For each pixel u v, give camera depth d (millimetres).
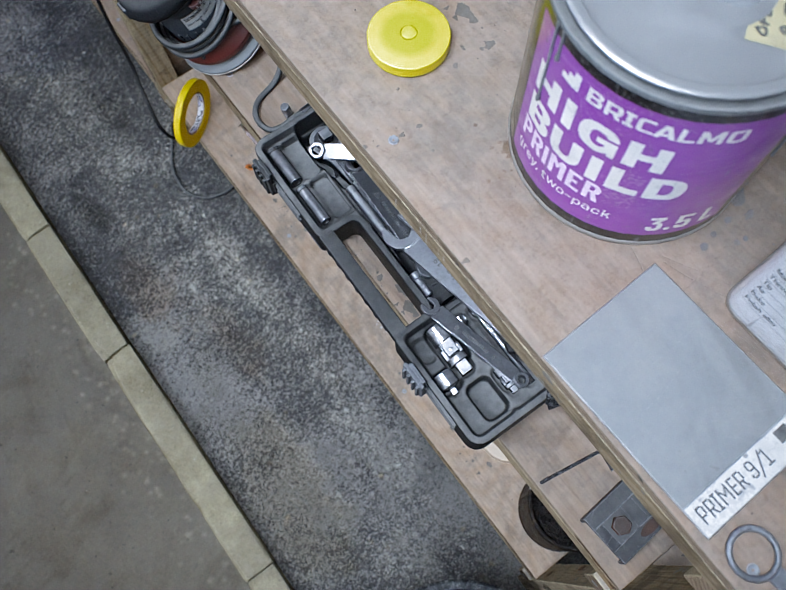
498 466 1319
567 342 516
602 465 794
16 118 1830
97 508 1555
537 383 788
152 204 1749
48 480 1575
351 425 1577
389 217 857
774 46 393
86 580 1510
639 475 488
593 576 797
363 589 1473
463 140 569
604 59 396
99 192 1761
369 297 811
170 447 1534
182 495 1561
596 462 795
